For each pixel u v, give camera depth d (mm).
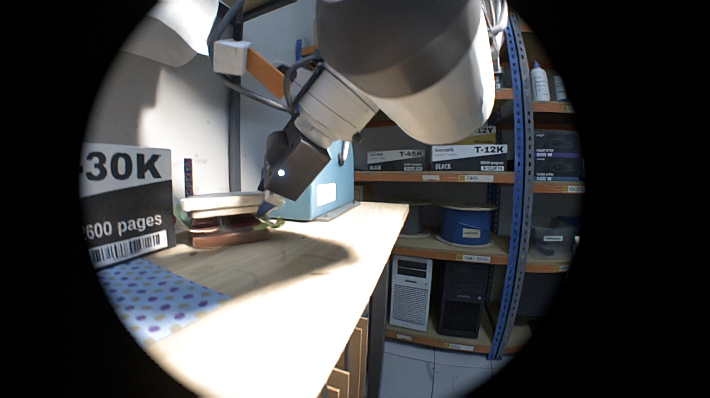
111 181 187
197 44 397
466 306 1015
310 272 206
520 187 877
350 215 478
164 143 645
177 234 320
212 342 111
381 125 1564
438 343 1042
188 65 698
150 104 595
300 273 204
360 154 1668
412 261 1116
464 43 99
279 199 275
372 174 1143
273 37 1111
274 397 80
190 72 708
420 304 1112
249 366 97
